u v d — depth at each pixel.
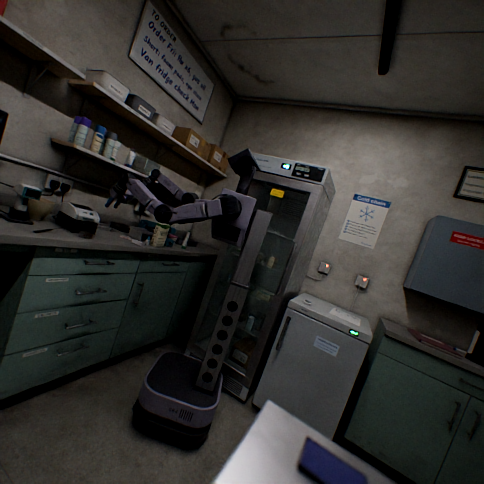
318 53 1.798
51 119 1.424
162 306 1.949
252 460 0.360
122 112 1.636
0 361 1.087
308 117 2.443
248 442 0.389
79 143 1.390
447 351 1.521
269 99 2.609
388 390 1.591
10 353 1.101
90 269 1.309
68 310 1.275
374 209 2.122
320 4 1.442
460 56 1.465
